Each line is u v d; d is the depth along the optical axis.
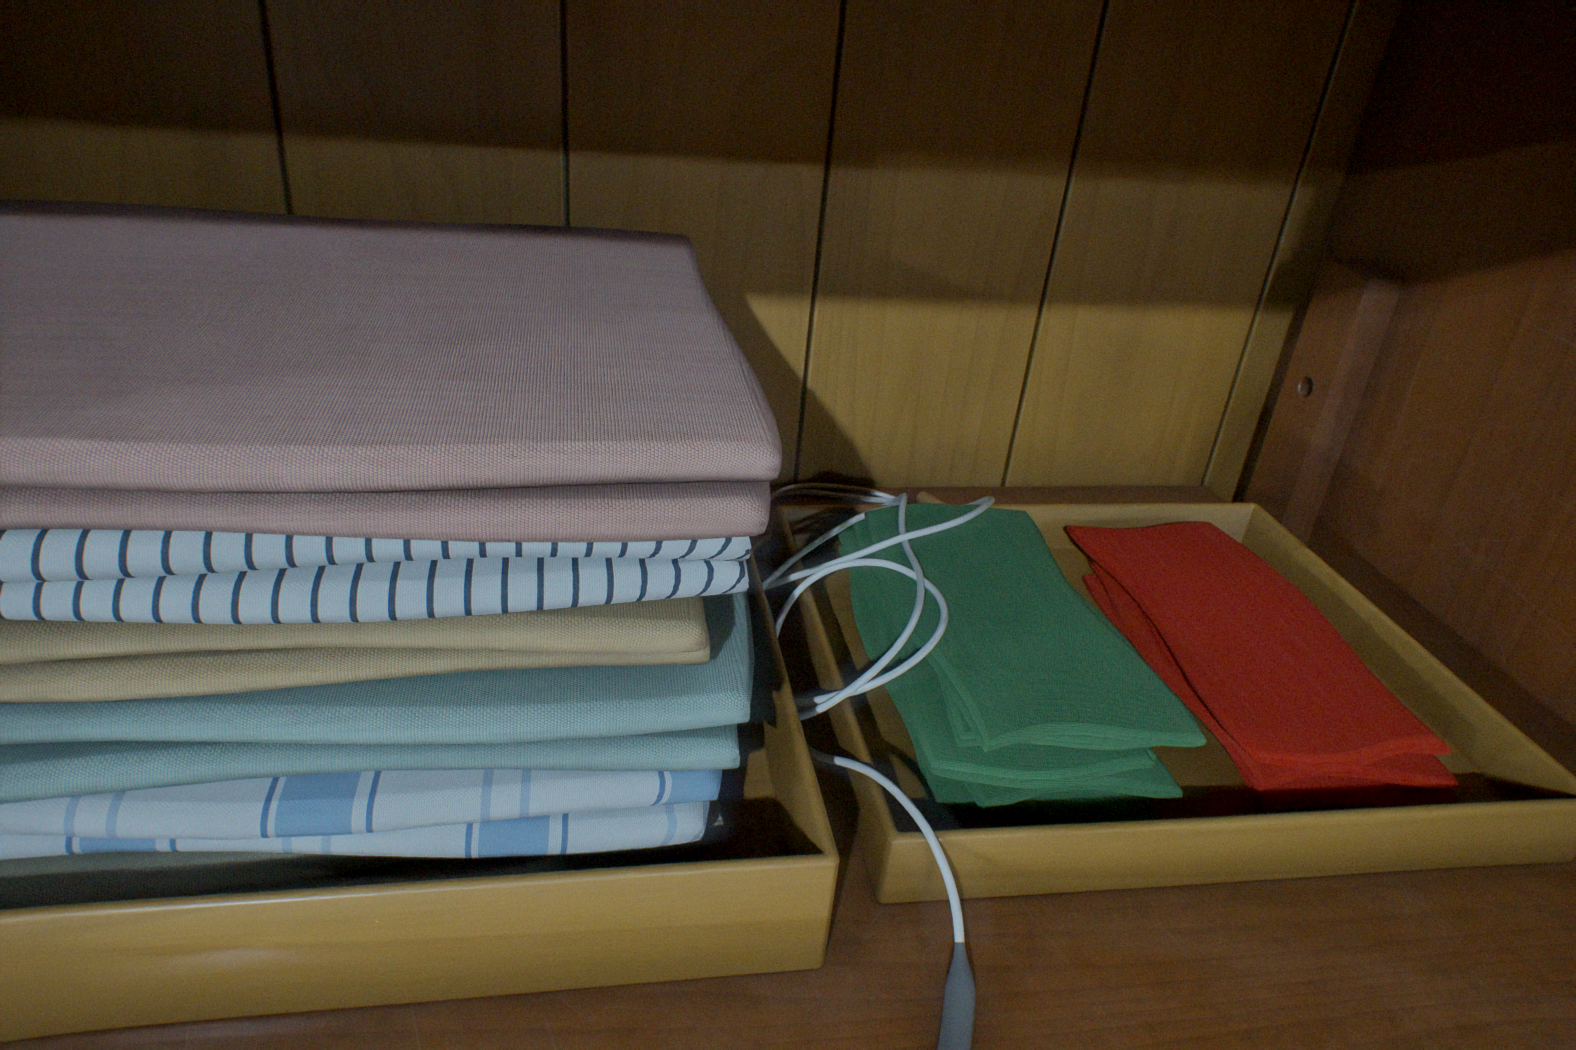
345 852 0.342
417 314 0.362
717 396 0.324
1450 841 0.423
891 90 0.575
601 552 0.312
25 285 0.356
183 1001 0.327
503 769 0.350
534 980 0.346
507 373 0.324
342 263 0.402
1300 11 0.588
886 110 0.580
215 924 0.314
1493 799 0.463
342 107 0.540
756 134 0.576
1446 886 0.423
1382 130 0.606
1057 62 0.581
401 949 0.330
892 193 0.602
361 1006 0.340
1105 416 0.695
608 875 0.330
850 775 0.427
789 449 0.672
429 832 0.344
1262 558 0.626
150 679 0.309
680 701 0.340
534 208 0.577
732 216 0.595
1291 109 0.614
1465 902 0.417
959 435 0.685
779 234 0.604
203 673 0.312
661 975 0.354
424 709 0.326
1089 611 0.481
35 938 0.306
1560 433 0.499
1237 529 0.640
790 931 0.354
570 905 0.332
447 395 0.306
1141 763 0.421
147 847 0.337
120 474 0.262
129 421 0.275
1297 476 0.646
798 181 0.591
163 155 0.538
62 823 0.322
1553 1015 0.376
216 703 0.321
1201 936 0.392
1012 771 0.407
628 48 0.546
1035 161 0.606
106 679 0.307
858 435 0.674
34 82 0.515
